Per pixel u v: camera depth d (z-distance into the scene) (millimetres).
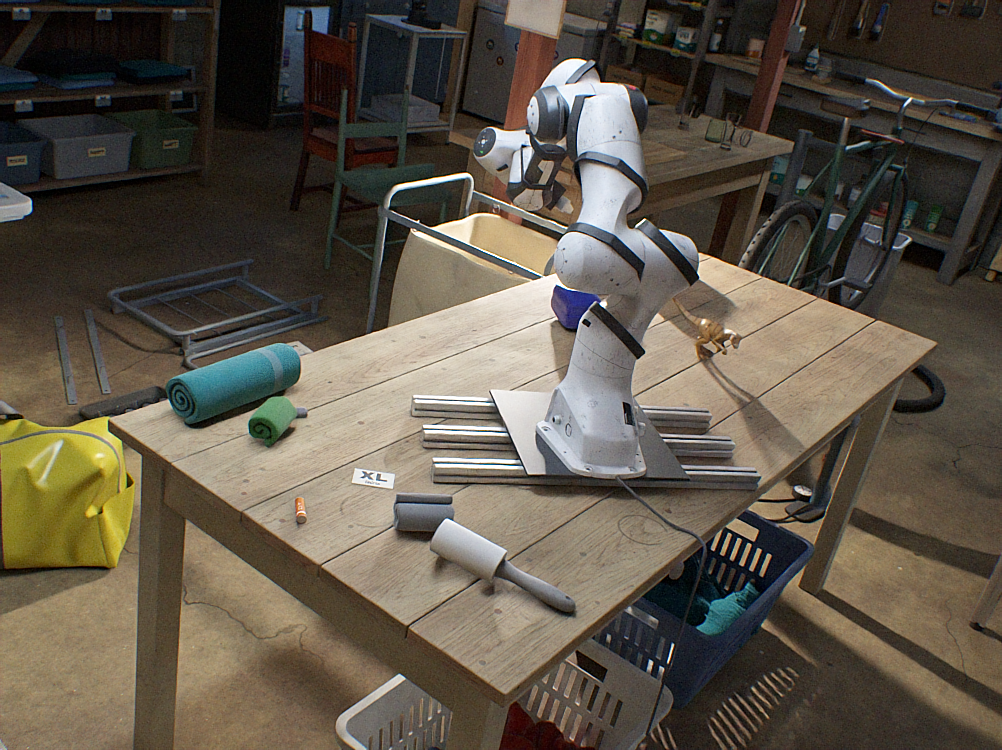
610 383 1778
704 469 1846
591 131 1746
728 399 2196
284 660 2438
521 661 1363
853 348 2587
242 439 1733
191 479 1614
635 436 1768
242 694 2321
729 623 2701
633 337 1749
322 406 1878
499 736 1459
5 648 2325
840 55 6704
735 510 1808
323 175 5923
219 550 2760
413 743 2278
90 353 3603
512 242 3484
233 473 1639
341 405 1893
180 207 5059
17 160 4542
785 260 5954
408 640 1393
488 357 2182
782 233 3635
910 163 6611
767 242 3339
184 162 5279
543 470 1736
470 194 3548
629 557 1616
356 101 6866
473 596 1466
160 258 4454
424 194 4393
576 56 7186
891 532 3430
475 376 2091
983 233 6313
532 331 2344
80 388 3382
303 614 2591
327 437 1785
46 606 2465
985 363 4999
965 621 3045
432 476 1718
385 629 1489
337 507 1604
